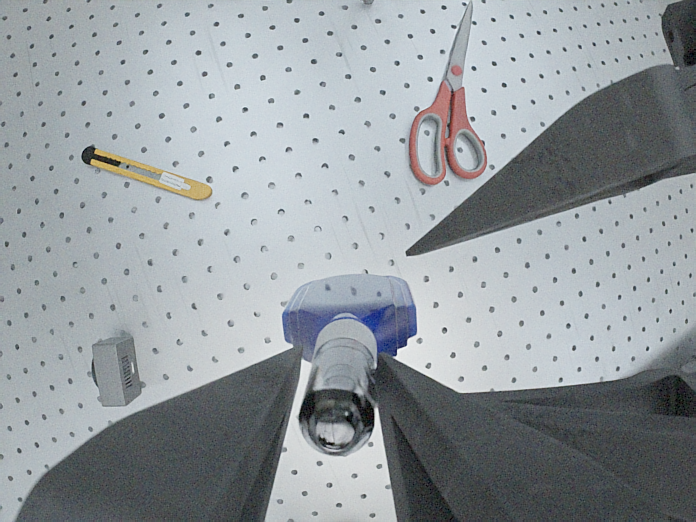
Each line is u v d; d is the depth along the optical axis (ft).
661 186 1.422
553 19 1.395
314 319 0.419
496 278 1.330
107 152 1.191
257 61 1.273
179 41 1.248
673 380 0.336
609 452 0.260
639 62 1.437
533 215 0.326
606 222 1.384
